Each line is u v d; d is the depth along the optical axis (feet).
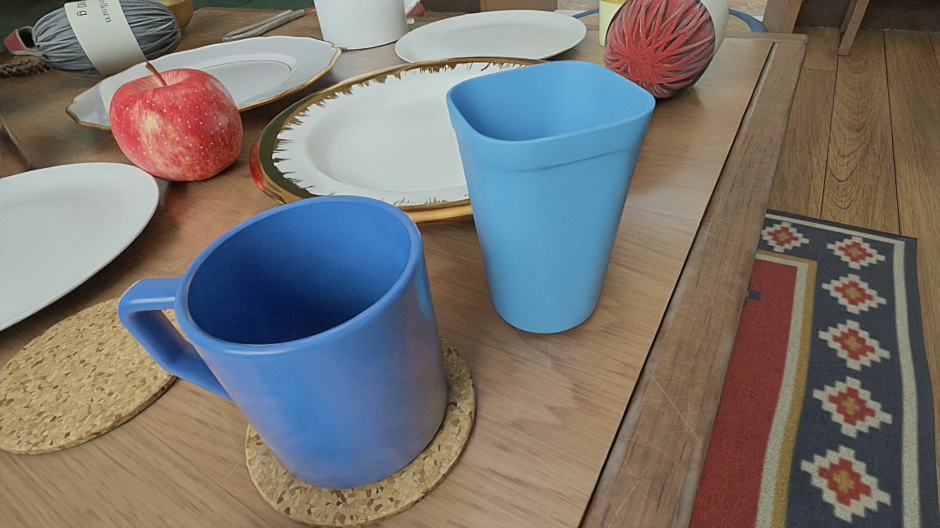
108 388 0.686
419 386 0.501
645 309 0.725
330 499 0.533
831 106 4.292
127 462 0.611
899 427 1.968
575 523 0.505
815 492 1.812
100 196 1.119
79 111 1.494
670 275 0.776
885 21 5.586
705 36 1.137
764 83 1.316
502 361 0.676
